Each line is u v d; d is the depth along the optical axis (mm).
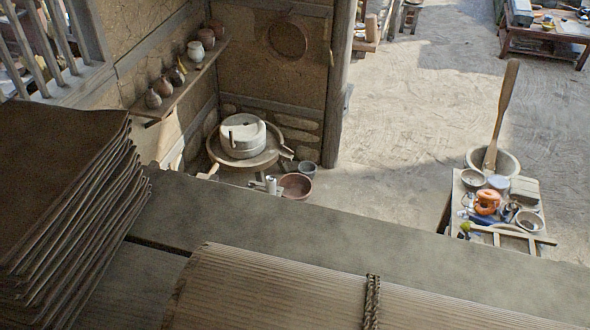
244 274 550
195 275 542
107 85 2242
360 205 3524
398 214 3464
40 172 682
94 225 747
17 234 592
